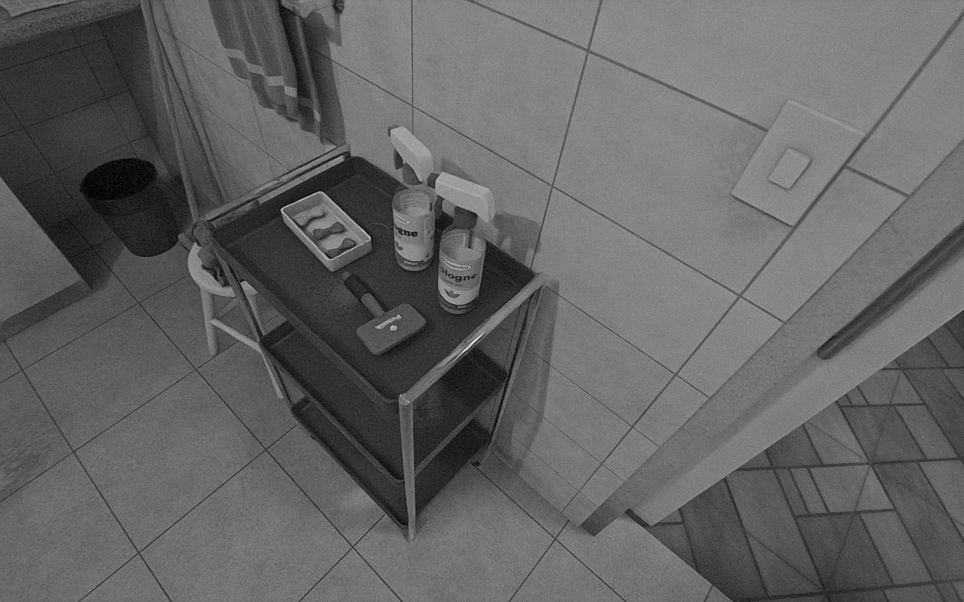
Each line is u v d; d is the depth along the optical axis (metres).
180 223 2.012
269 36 0.858
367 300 0.778
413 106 0.835
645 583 1.304
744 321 0.633
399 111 0.869
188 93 1.525
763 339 0.628
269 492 1.381
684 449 0.880
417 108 0.831
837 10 0.397
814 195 0.484
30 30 1.159
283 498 1.374
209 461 1.421
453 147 0.826
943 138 0.396
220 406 1.530
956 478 1.552
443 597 1.252
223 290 1.254
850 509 1.467
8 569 1.209
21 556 1.229
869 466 1.559
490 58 0.669
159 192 1.751
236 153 1.535
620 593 1.285
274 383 1.514
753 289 0.598
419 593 1.253
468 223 0.670
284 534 1.316
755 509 1.449
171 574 1.235
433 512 1.381
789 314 0.584
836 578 1.341
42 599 1.176
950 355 1.875
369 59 0.842
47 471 1.366
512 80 0.666
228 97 1.334
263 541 1.301
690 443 0.860
